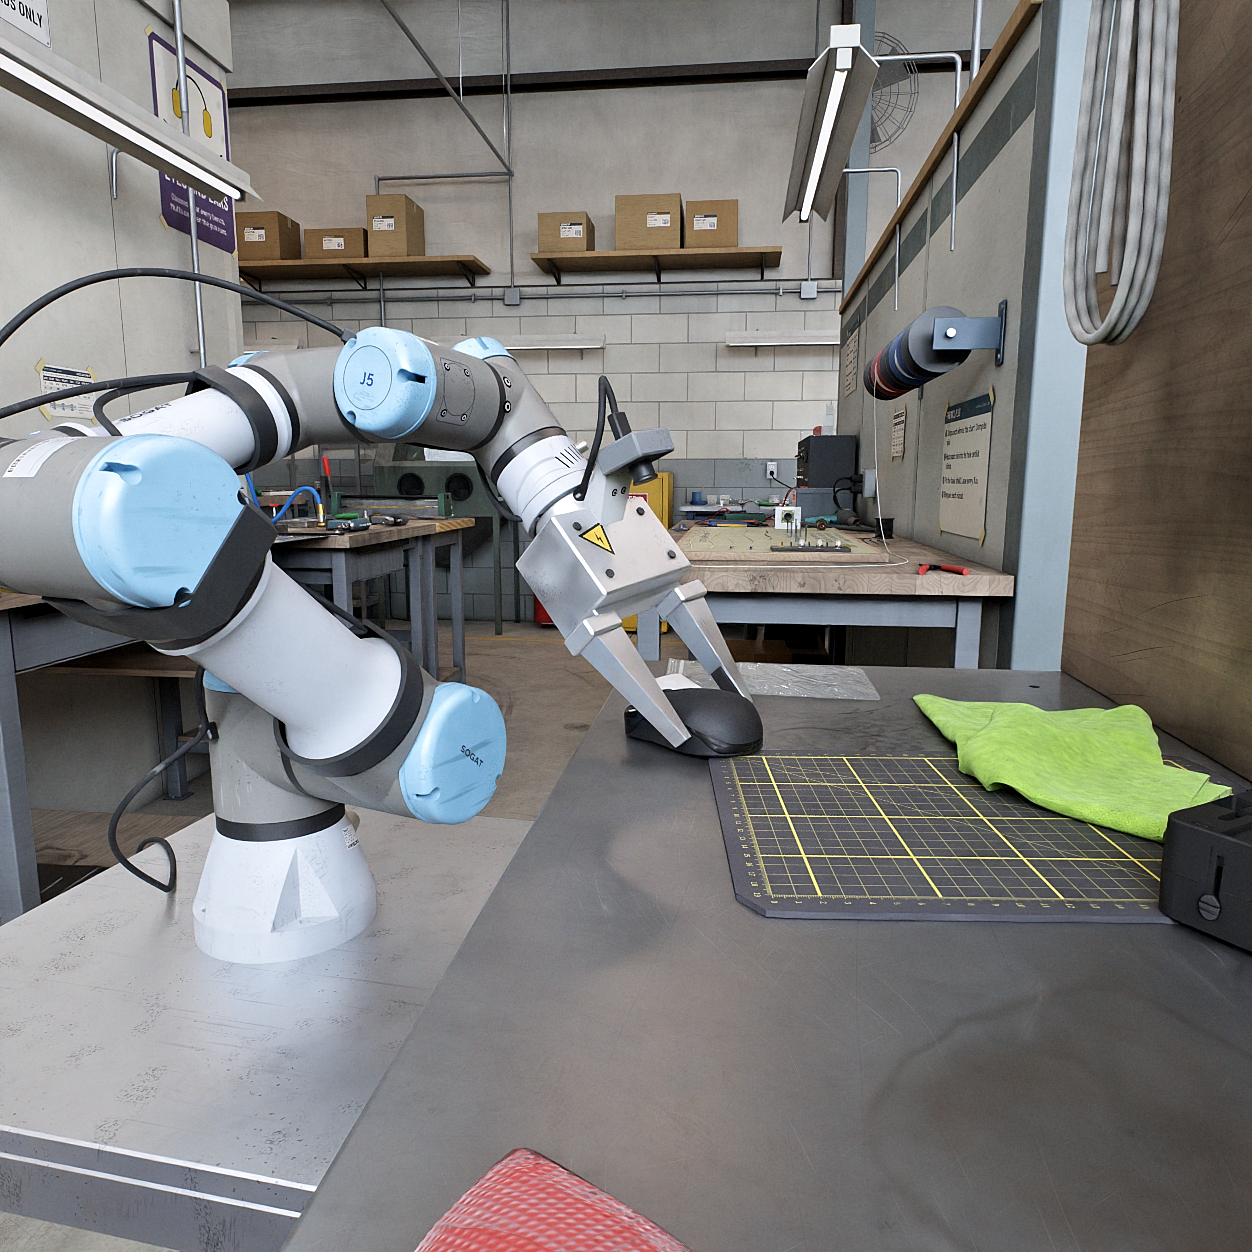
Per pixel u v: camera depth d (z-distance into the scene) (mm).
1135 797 472
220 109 3342
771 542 2259
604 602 569
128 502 363
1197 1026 291
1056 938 347
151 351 2982
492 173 6350
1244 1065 271
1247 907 329
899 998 306
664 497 6153
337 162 6641
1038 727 536
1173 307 630
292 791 618
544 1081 264
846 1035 286
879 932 351
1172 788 486
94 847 2111
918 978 319
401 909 693
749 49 6187
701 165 6345
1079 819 454
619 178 6425
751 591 1720
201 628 407
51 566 383
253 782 614
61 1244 1279
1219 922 339
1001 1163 232
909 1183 226
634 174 6408
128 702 2906
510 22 6341
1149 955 334
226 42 3339
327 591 4163
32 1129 458
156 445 374
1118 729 566
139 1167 443
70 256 2613
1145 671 660
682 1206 218
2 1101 479
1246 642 531
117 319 2816
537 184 6498
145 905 699
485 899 710
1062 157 1526
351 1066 508
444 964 615
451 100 6474
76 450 381
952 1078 265
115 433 476
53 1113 470
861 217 4480
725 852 426
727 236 5998
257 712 602
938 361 1865
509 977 319
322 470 6842
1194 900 346
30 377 2476
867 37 4346
